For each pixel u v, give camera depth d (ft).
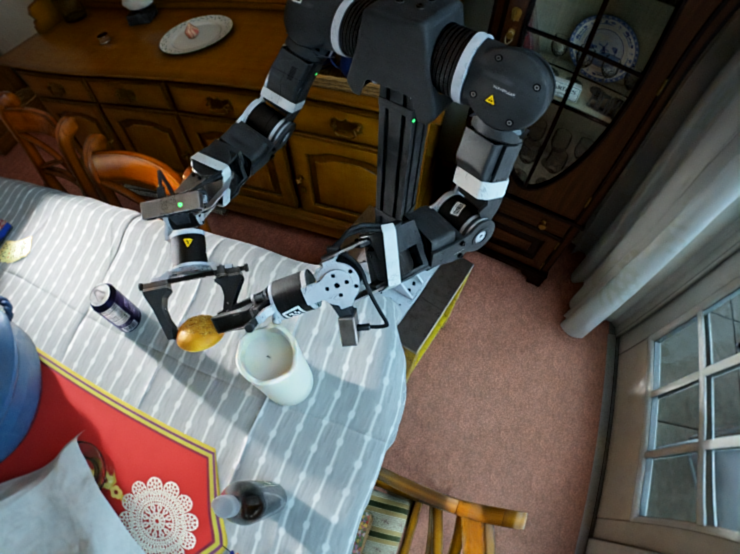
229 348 2.369
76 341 2.331
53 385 2.176
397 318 2.835
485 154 1.668
